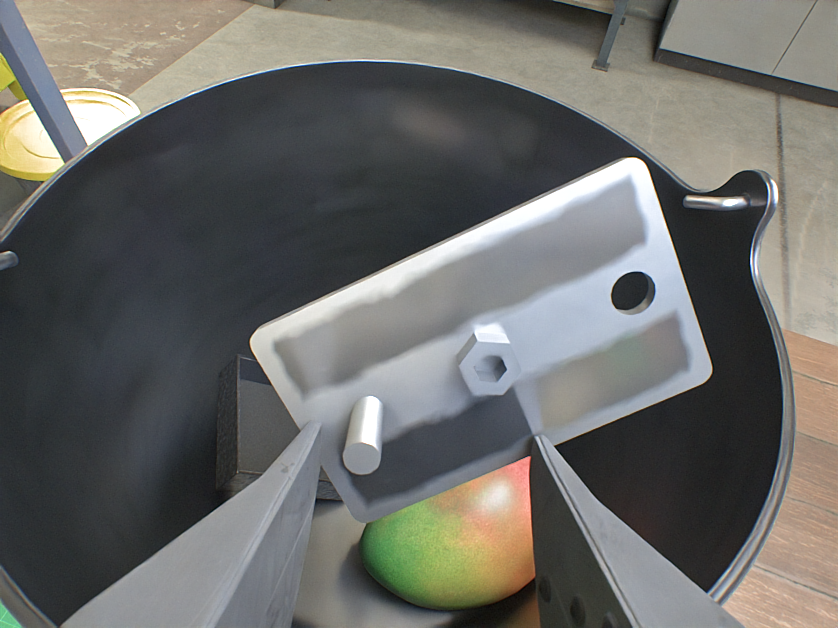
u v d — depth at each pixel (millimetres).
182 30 2253
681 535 208
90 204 269
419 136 358
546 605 117
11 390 215
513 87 323
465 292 125
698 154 1967
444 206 390
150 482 297
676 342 130
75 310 263
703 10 2115
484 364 131
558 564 111
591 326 129
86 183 264
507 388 126
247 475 310
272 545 98
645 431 293
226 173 330
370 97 340
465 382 132
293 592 117
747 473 199
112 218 282
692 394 263
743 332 242
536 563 126
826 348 504
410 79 334
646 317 129
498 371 128
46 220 246
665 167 290
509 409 134
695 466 235
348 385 131
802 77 2158
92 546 206
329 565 356
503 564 285
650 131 2036
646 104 2150
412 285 124
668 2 2530
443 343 129
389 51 2264
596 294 126
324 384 131
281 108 328
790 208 1815
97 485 243
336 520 374
